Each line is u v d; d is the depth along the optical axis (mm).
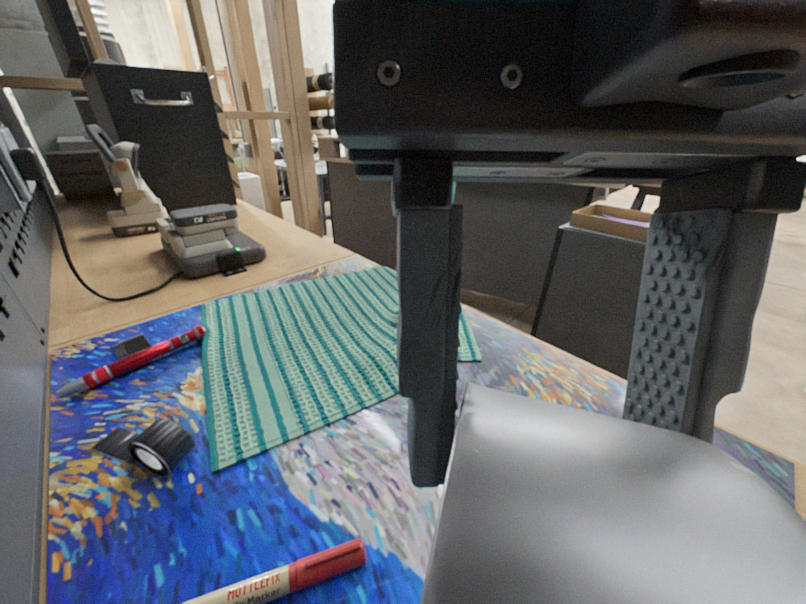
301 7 5166
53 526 250
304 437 322
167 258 728
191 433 325
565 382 393
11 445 258
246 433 322
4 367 301
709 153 65
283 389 375
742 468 55
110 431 325
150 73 882
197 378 393
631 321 1248
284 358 423
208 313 516
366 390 375
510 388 384
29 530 234
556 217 1787
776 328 2192
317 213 2176
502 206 1913
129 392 371
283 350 437
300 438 321
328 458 303
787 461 304
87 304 548
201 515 258
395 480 285
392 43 52
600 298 1301
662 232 87
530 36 53
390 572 227
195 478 284
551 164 78
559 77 54
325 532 249
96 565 228
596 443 57
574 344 1446
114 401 360
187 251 644
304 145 1948
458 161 77
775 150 63
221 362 414
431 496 273
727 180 73
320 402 358
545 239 1865
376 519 257
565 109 55
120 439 316
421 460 81
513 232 1943
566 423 63
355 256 742
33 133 1816
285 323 494
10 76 1141
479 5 52
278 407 351
